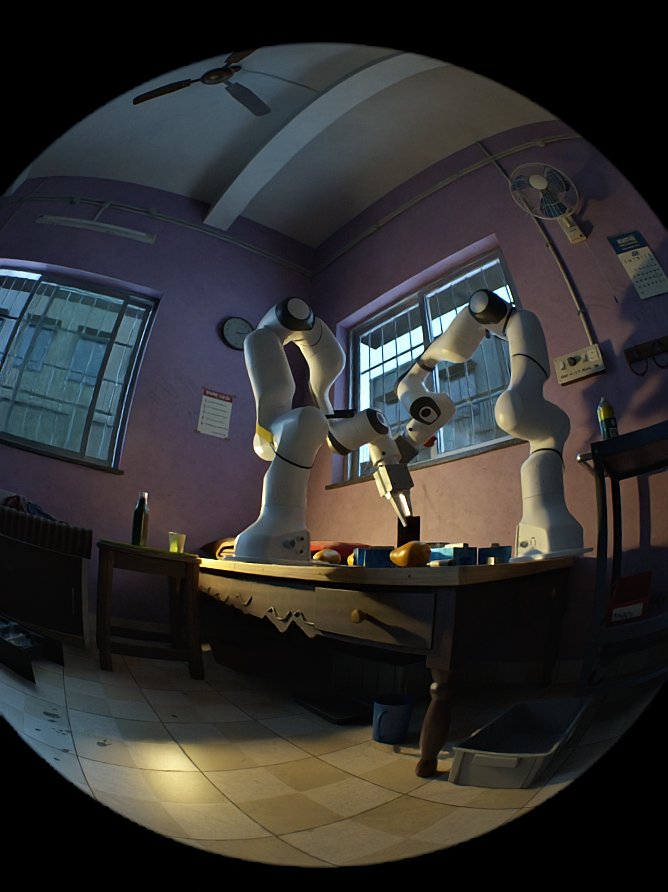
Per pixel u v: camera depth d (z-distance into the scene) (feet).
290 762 2.144
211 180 7.894
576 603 3.460
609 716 1.490
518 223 4.977
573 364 3.976
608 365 3.641
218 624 6.994
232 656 4.923
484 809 0.981
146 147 5.967
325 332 3.601
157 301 7.851
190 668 4.159
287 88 4.671
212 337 8.251
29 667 2.061
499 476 4.904
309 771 1.993
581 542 2.014
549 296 4.499
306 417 3.044
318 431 3.068
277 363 3.247
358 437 3.786
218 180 7.934
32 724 1.153
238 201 7.922
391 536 6.299
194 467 7.457
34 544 3.903
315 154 7.182
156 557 4.261
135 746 1.801
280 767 2.031
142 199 7.461
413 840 0.803
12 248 4.855
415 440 4.174
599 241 3.550
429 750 1.837
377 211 8.632
